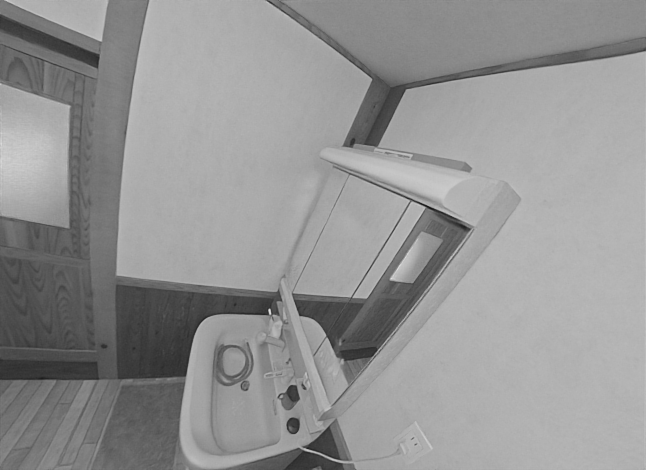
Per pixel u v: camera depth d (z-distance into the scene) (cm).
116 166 72.7
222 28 65.2
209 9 61.5
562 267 34.9
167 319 114.3
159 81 66.4
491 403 38.8
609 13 28.5
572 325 31.7
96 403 107.5
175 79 67.7
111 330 104.6
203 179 87.0
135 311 104.7
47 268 90.3
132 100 66.2
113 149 69.9
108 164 71.4
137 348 117.0
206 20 62.7
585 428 26.9
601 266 30.2
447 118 64.9
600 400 26.5
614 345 26.8
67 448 86.4
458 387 45.2
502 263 44.0
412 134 77.4
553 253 36.5
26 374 102.0
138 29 57.2
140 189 80.2
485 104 54.5
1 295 87.4
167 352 126.6
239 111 79.5
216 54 68.3
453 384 46.3
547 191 39.2
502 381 38.4
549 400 31.5
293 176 100.2
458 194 38.0
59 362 115.1
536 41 39.8
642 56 29.3
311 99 86.1
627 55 30.8
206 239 100.4
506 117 49.0
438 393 48.6
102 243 83.3
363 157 65.1
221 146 83.3
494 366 40.4
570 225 35.0
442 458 43.1
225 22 64.7
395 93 89.9
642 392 23.6
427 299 48.4
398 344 56.1
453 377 46.7
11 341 99.4
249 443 83.3
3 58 55.4
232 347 120.8
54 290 96.2
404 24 54.4
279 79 78.6
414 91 81.0
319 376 75.1
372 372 60.2
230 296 121.7
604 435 25.2
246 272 118.2
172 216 89.7
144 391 124.1
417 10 47.9
